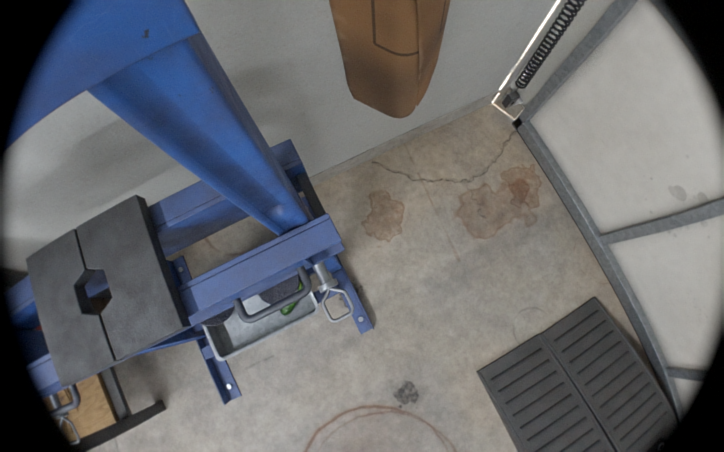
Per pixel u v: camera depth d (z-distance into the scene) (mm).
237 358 1149
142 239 389
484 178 1326
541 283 1237
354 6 541
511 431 1052
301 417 1111
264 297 1019
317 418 1112
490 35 887
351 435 1102
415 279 1229
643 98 801
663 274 982
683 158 762
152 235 399
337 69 727
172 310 372
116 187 702
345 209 1282
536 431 1036
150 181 754
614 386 1064
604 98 923
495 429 1115
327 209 1280
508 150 1357
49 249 382
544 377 1112
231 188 244
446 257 1250
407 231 1269
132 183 722
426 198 1300
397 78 656
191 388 1119
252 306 1054
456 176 1324
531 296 1225
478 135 1368
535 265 1252
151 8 89
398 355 1167
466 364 1165
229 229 1253
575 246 1272
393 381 1147
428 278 1231
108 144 576
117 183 692
